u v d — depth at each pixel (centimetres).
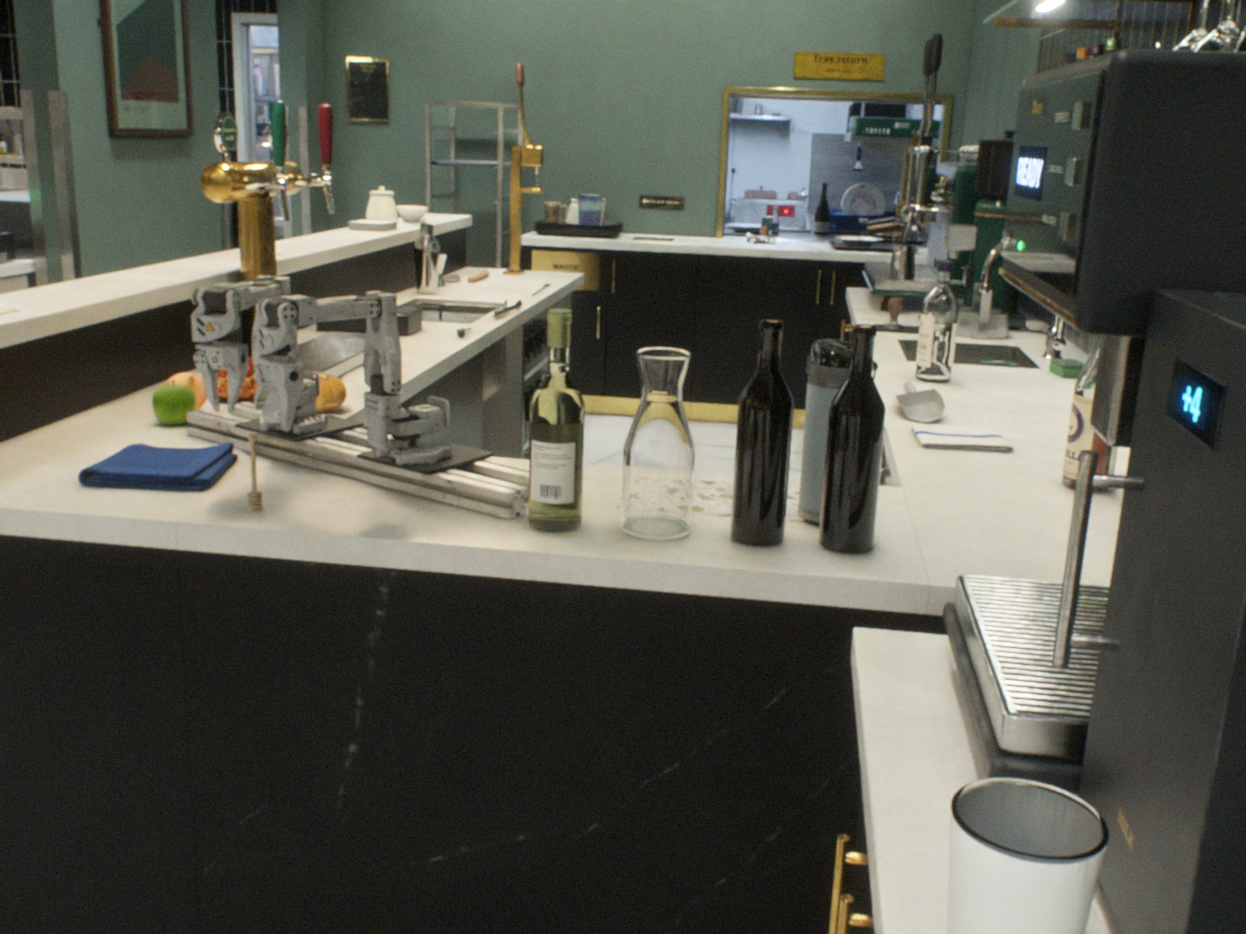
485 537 163.5
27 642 173.3
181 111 510.6
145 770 175.8
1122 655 86.1
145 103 482.4
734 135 1159.2
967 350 338.8
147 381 245.7
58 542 168.5
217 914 180.4
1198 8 253.1
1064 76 98.5
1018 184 113.8
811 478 172.4
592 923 171.5
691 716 161.4
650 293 615.2
